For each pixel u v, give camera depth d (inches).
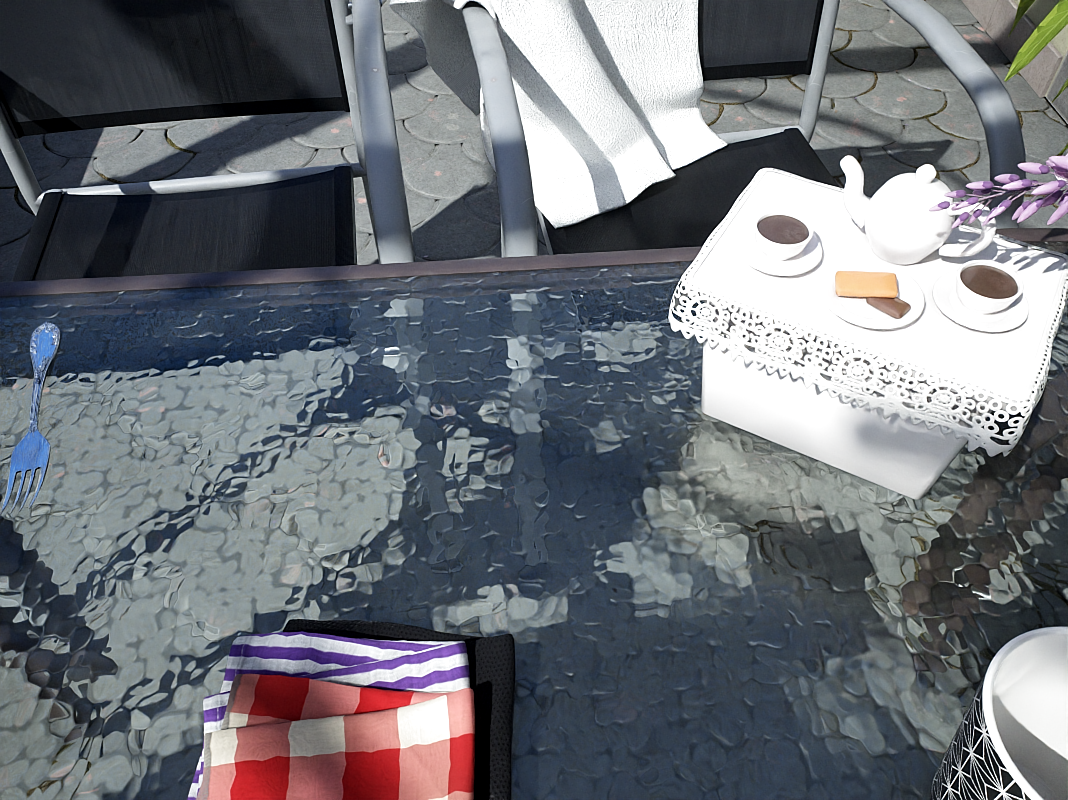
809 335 18.60
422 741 16.63
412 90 85.96
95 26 42.60
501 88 36.44
